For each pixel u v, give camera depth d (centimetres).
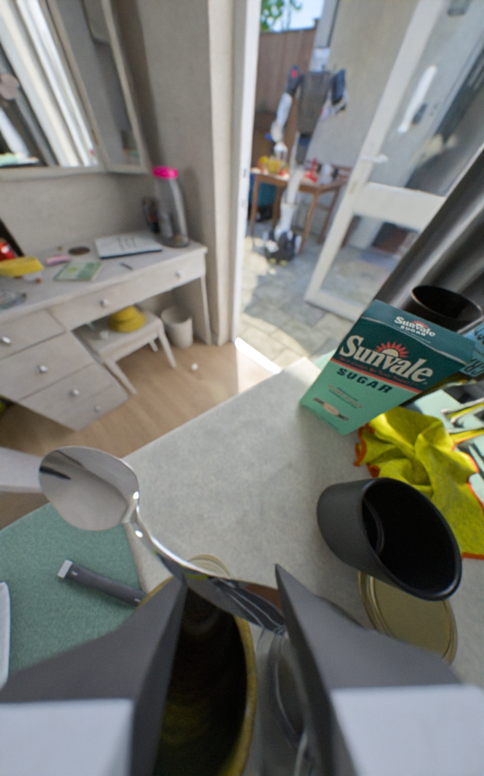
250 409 30.3
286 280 238.7
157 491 23.2
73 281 75.6
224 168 80.4
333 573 19.8
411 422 30.1
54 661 5.1
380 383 19.3
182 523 21.5
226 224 97.4
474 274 38.2
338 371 21.9
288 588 8.0
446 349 14.5
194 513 22.1
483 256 37.0
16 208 78.0
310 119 171.2
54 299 69.0
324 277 187.0
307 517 22.5
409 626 17.2
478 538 22.0
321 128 268.2
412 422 30.1
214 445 26.7
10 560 19.1
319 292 197.8
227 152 77.6
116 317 98.9
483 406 27.5
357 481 18.1
